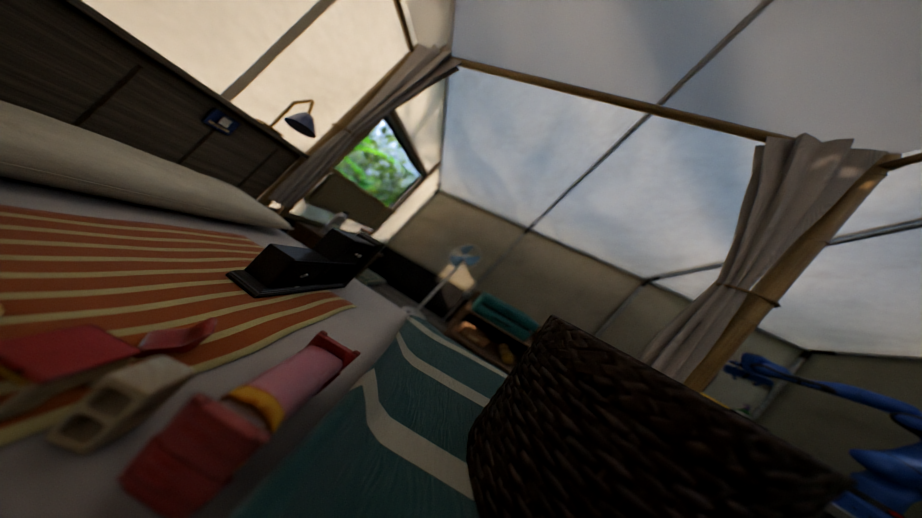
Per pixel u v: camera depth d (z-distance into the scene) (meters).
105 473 0.123
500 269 2.030
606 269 1.875
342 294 0.518
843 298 1.133
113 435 0.130
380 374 0.272
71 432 0.125
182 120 0.584
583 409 0.188
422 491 0.194
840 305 1.169
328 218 1.384
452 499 0.200
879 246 0.909
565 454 0.180
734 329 0.525
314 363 0.203
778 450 0.130
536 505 0.175
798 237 0.539
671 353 0.532
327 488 0.153
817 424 1.267
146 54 0.469
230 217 0.545
